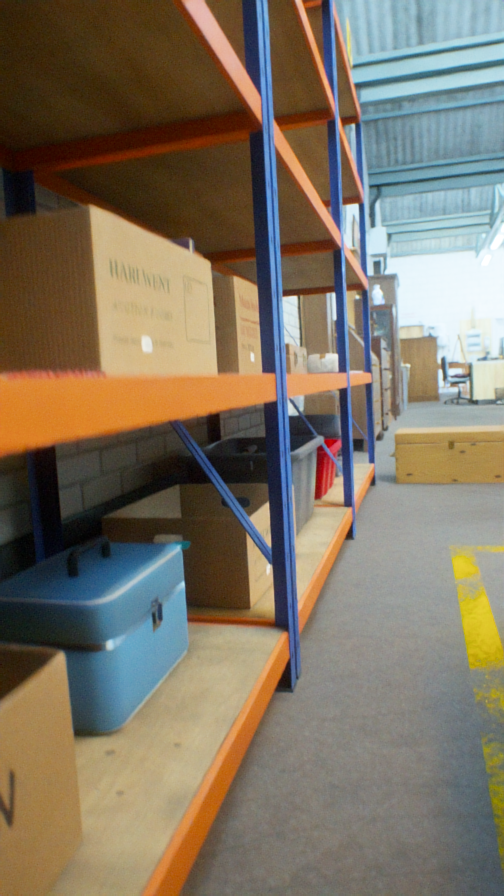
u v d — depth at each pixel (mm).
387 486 3454
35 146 1271
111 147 1239
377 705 1165
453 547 2186
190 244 1104
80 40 892
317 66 1864
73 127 1190
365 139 11252
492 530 2384
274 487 1237
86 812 729
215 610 1370
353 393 5039
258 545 1246
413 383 13153
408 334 18742
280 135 1296
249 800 918
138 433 1961
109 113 1139
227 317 1376
